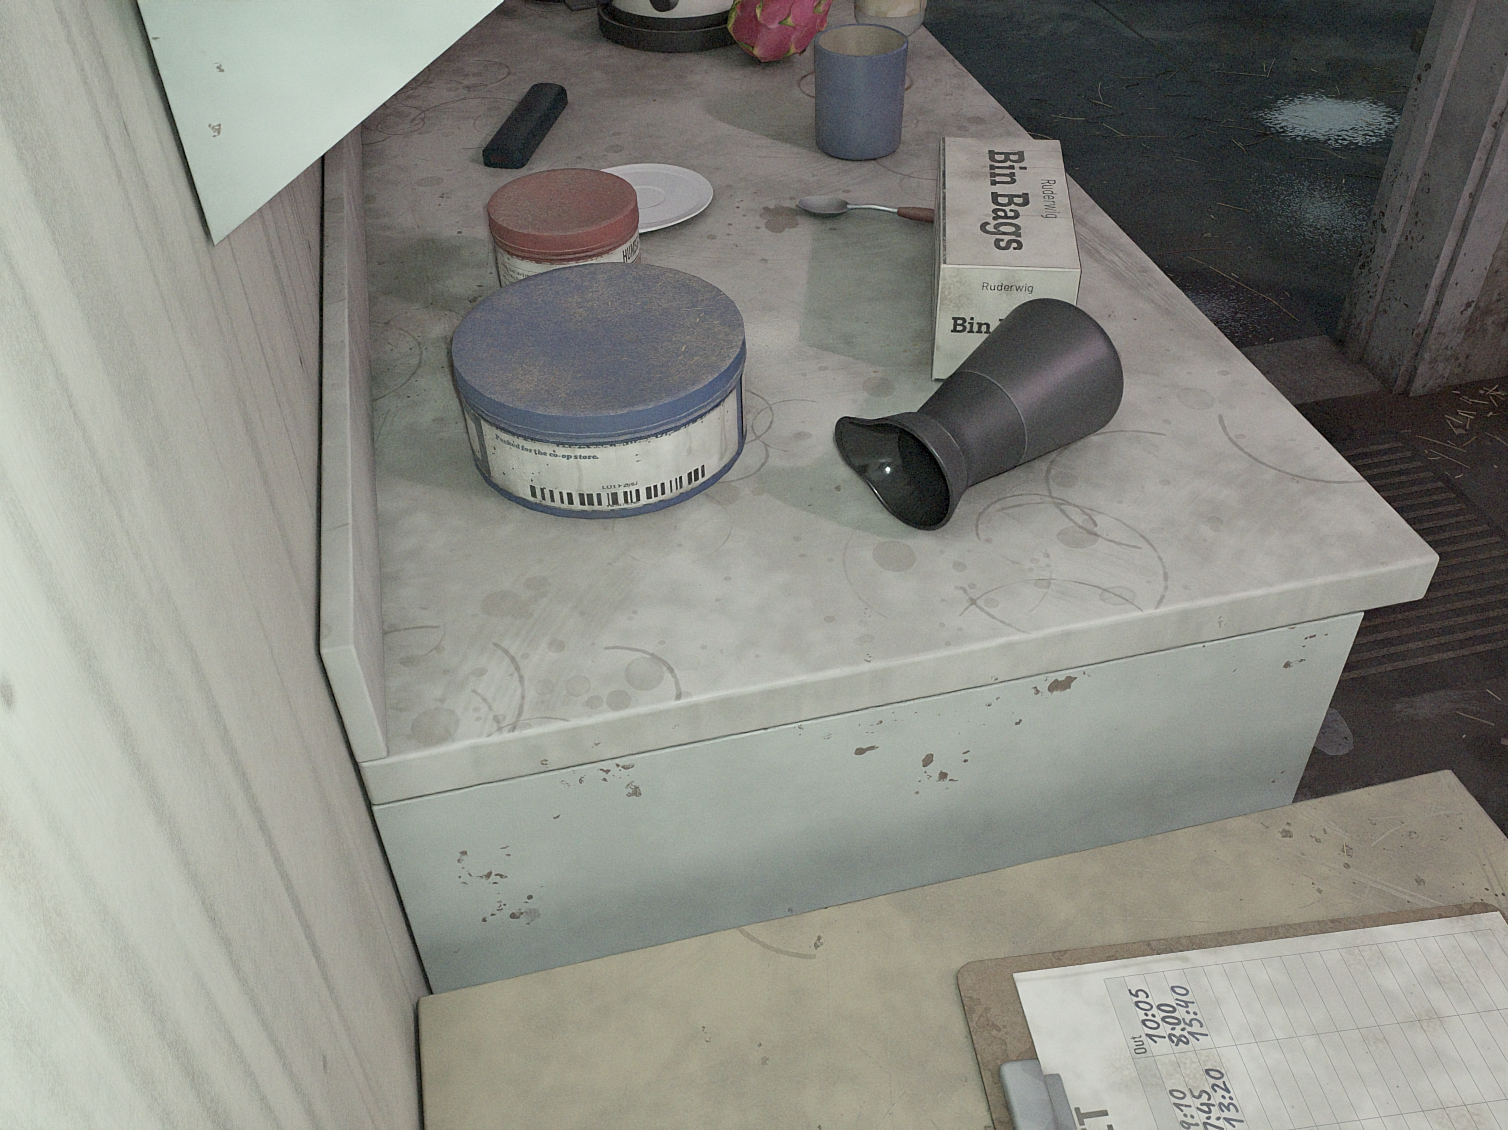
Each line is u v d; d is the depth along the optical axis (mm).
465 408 823
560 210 937
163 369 429
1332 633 793
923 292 1012
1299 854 797
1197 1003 719
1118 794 847
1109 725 798
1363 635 1991
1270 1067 691
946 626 735
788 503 820
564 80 1345
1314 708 839
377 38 499
